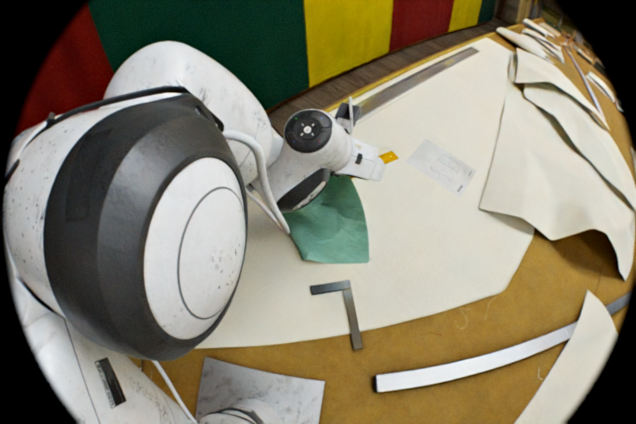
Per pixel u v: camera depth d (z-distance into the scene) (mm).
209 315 98
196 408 536
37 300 81
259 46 1691
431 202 824
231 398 557
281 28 1688
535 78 1061
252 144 164
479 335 617
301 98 2376
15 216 62
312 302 688
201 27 1307
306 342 639
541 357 553
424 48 2938
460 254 735
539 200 779
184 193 81
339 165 519
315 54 2068
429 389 561
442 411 526
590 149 861
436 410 529
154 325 73
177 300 79
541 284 666
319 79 2317
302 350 629
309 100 2356
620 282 610
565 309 612
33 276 65
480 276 698
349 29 2091
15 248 64
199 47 1401
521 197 771
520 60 1187
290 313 675
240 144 216
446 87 1137
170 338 81
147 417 120
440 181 862
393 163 902
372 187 856
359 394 569
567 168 822
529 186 791
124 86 133
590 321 554
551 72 1070
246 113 212
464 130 987
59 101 904
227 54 1577
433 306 668
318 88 2449
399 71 1198
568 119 937
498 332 614
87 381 84
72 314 62
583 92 1319
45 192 61
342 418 539
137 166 68
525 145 926
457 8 2847
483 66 1283
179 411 182
